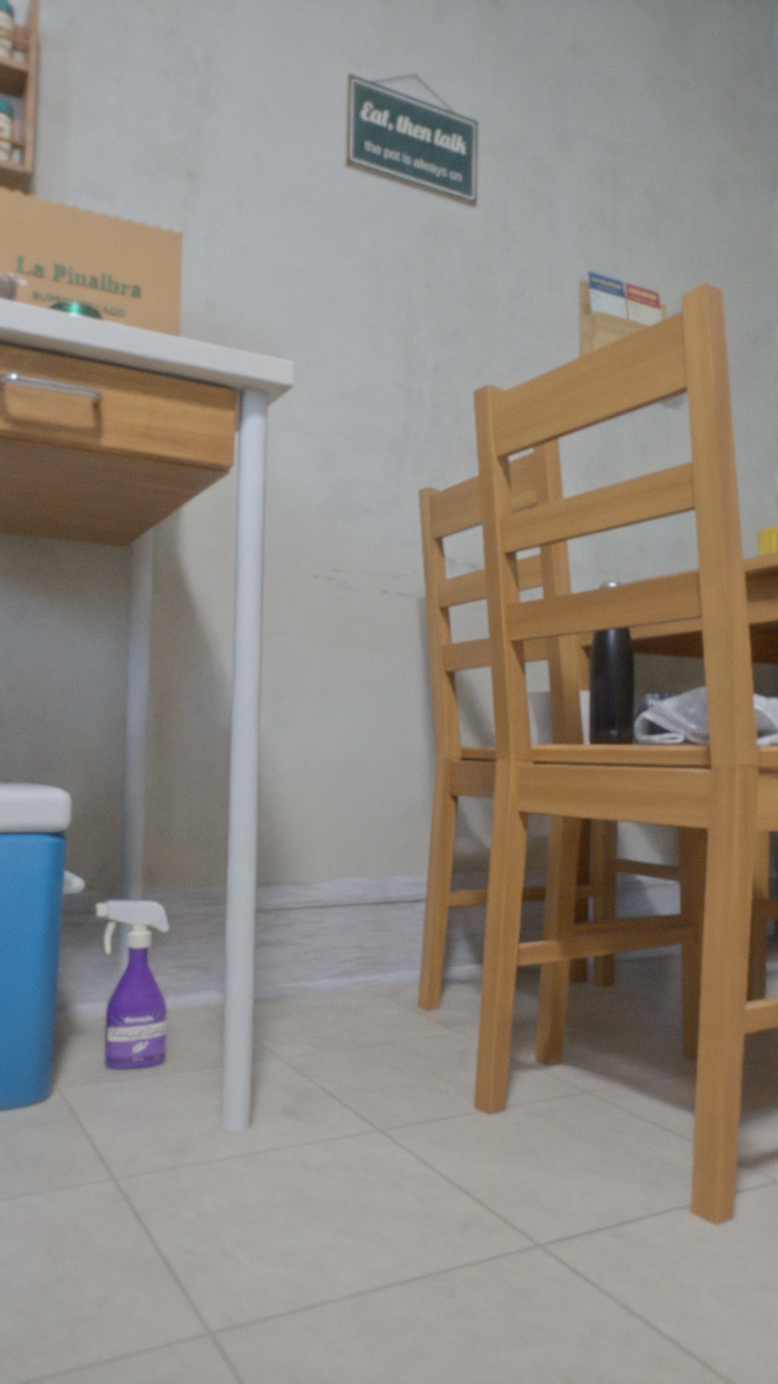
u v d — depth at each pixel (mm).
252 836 1180
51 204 1461
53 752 1646
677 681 2304
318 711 1874
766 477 2472
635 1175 1053
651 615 1072
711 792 1003
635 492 1079
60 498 1341
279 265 1873
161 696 1734
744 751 988
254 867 1183
